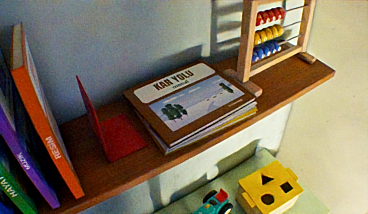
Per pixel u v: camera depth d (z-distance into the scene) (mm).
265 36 524
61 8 381
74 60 451
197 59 625
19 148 271
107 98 542
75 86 481
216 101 500
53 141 297
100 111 528
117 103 546
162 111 480
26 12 346
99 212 744
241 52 529
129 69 534
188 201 945
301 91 575
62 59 435
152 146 460
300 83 596
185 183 922
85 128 492
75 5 393
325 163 997
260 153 1106
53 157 309
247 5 458
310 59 656
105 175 413
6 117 253
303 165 1122
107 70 505
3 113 244
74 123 502
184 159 454
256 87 556
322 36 802
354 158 851
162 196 888
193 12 540
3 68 314
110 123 498
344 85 797
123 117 510
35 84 289
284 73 626
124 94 518
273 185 855
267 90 575
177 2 504
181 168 851
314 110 962
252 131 984
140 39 508
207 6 550
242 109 498
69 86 473
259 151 1130
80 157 439
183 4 515
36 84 304
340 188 955
